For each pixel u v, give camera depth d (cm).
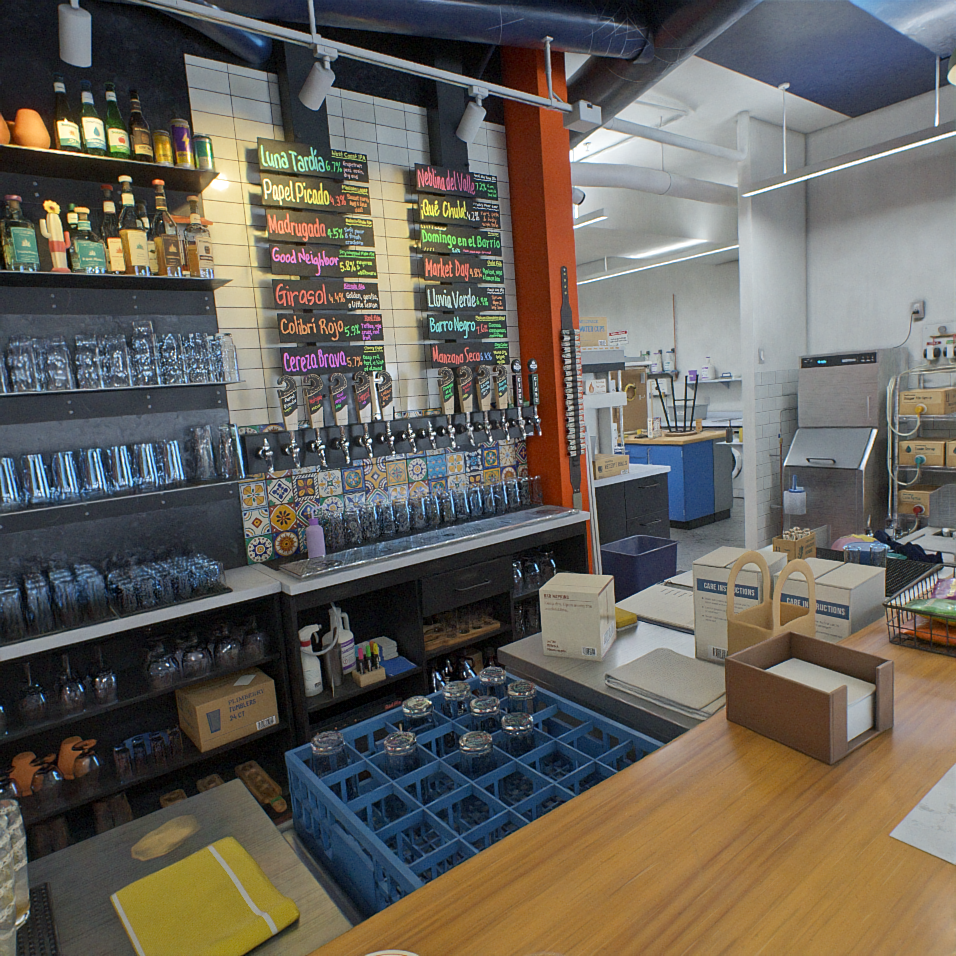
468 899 62.1
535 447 344.8
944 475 477.6
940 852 63.3
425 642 286.0
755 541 515.1
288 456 258.3
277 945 85.9
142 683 225.5
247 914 90.6
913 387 485.2
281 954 84.5
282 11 235.3
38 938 89.8
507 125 327.6
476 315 311.6
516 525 294.4
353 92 279.3
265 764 268.5
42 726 199.6
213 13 189.4
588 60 328.5
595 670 146.0
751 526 516.0
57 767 227.7
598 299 1002.9
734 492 801.7
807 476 481.7
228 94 249.5
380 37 285.9
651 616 173.1
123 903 94.6
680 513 653.5
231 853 103.2
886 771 76.5
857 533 459.7
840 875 61.6
